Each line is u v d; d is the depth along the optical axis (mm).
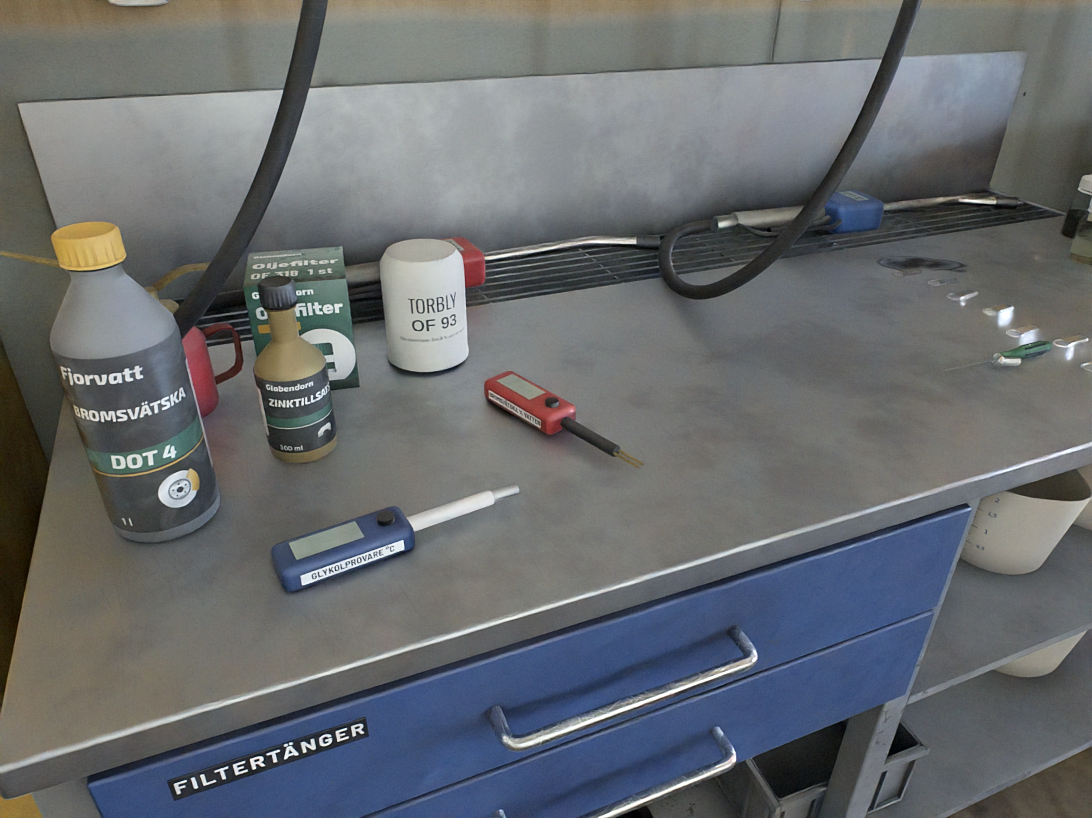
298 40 637
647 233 1310
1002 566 1114
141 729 492
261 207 677
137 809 521
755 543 648
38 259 676
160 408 586
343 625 564
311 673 528
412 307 842
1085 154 1670
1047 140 1606
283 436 715
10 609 855
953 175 1518
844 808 1034
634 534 654
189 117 971
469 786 651
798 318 1027
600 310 1040
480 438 774
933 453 763
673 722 726
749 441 777
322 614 573
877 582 748
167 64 957
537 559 627
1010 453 765
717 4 1193
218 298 987
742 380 882
